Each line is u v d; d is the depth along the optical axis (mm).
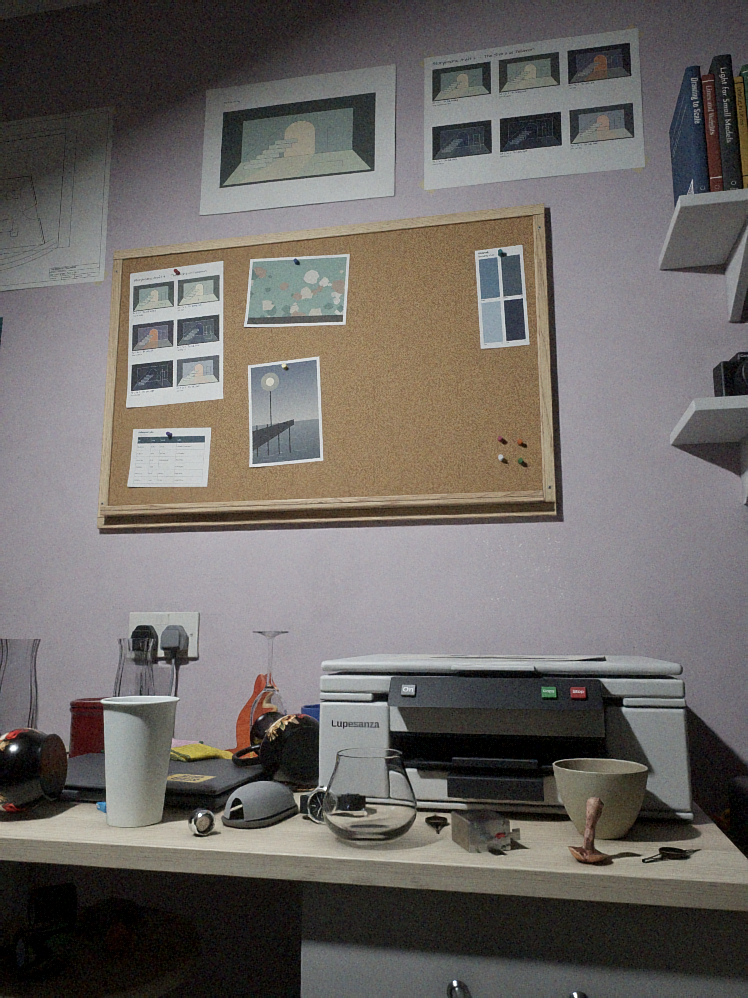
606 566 1351
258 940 1367
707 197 1201
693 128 1249
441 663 960
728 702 1275
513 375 1431
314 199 1588
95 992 852
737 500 1325
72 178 1725
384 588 1426
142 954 953
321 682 982
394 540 1437
